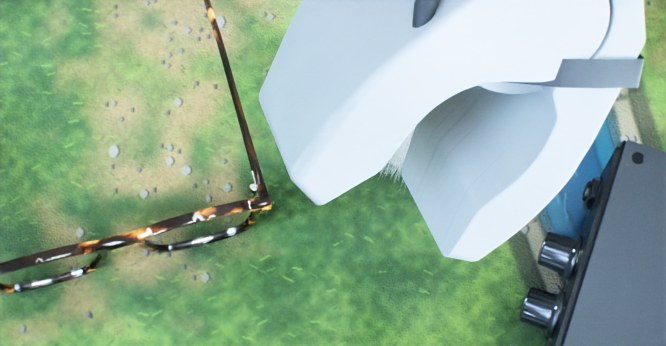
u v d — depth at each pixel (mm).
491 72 498
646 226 675
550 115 519
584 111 515
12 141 765
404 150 713
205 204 755
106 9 788
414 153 589
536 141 525
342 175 515
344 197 757
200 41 783
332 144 506
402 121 502
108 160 762
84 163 762
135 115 770
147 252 747
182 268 745
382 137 505
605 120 771
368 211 755
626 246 672
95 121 769
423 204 574
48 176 759
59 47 781
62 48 781
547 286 743
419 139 588
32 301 739
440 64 492
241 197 757
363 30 510
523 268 746
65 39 783
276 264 746
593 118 517
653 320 661
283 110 536
